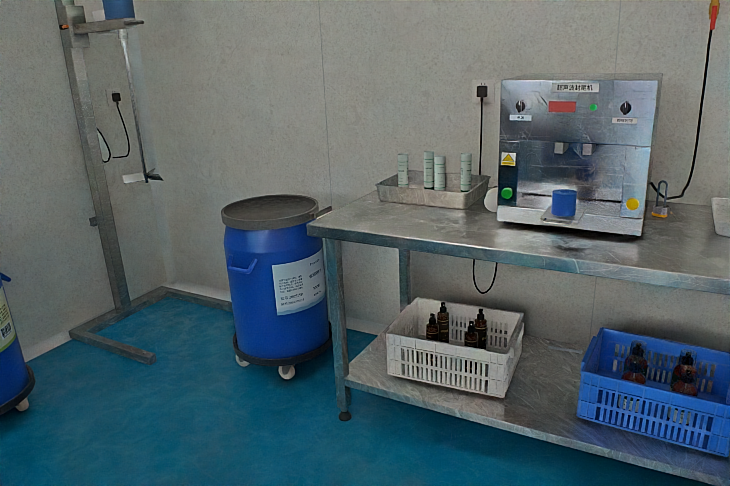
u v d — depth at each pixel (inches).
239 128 105.18
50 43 96.41
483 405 69.62
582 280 82.57
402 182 78.37
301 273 83.92
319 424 78.70
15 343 80.35
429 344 72.50
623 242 58.32
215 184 112.71
